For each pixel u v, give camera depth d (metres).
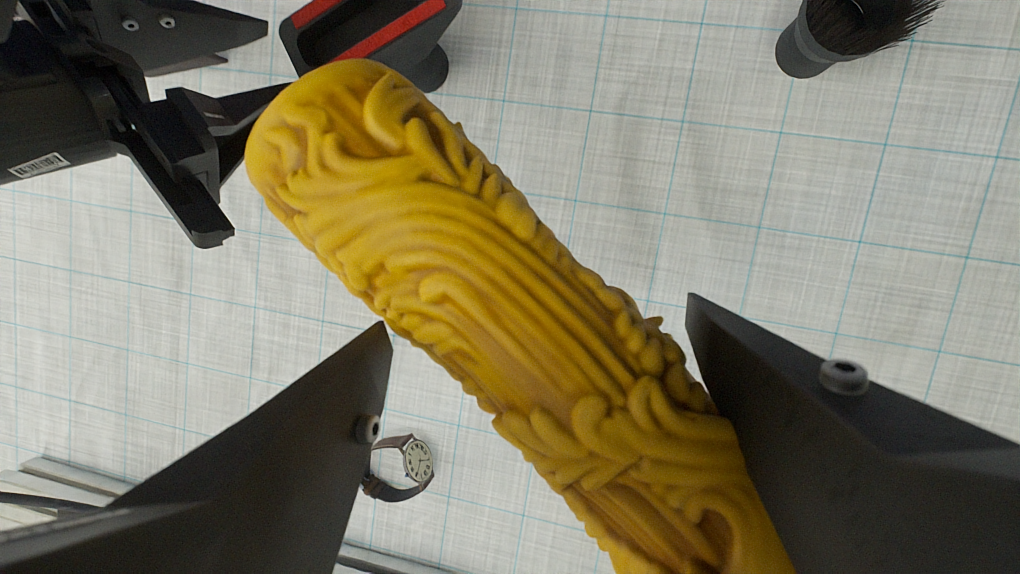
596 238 0.349
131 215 0.418
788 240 0.326
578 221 0.349
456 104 0.355
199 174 0.200
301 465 0.078
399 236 0.094
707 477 0.088
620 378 0.094
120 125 0.210
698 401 0.096
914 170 0.307
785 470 0.076
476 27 0.345
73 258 0.435
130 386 0.442
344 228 0.095
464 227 0.095
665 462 0.089
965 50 0.294
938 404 0.322
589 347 0.095
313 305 0.397
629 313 0.104
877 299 0.320
